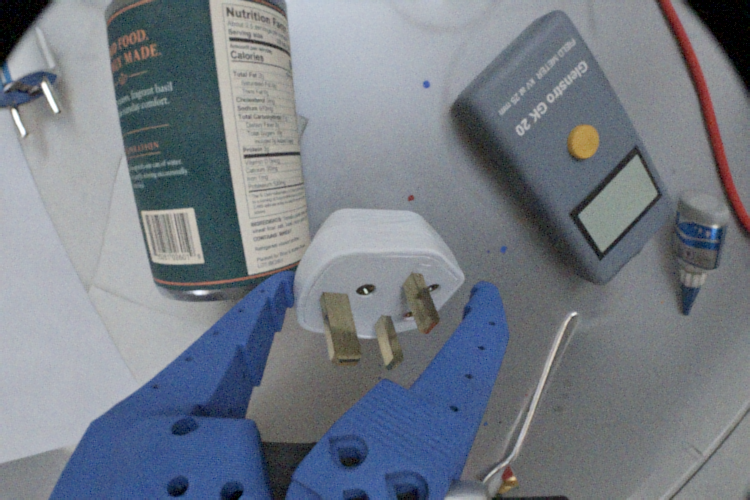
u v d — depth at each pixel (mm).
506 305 228
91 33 145
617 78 191
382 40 168
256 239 129
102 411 207
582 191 183
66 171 163
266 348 107
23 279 175
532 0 171
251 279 131
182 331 200
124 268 183
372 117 180
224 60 108
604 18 179
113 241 178
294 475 51
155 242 127
